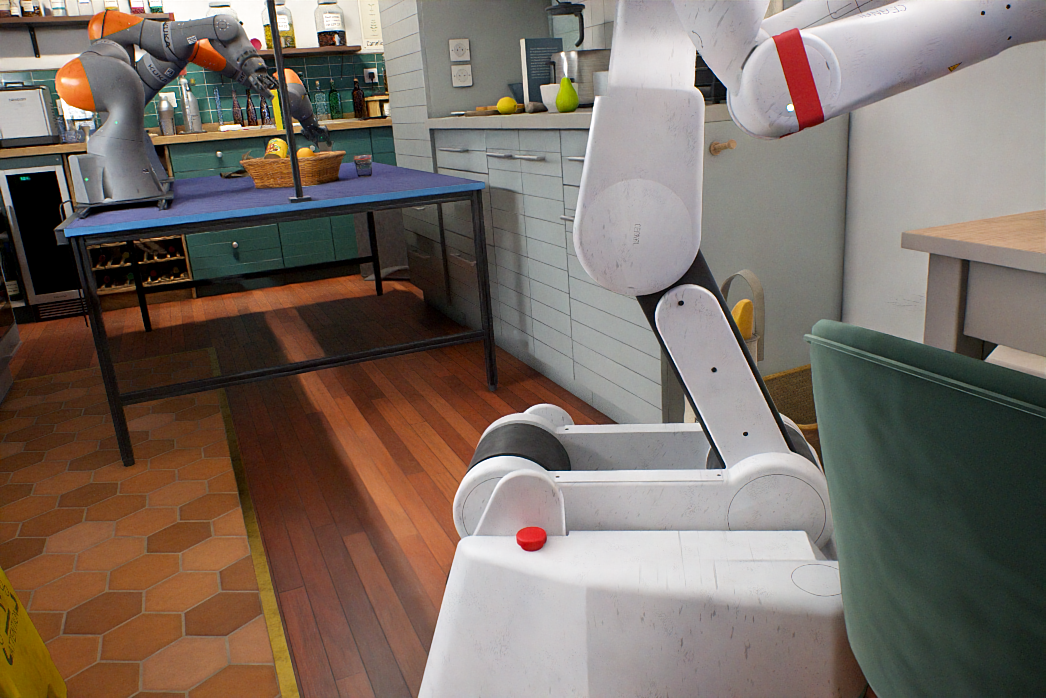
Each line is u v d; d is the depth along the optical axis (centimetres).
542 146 242.2
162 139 431.0
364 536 188.6
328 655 147.9
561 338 254.4
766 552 101.4
